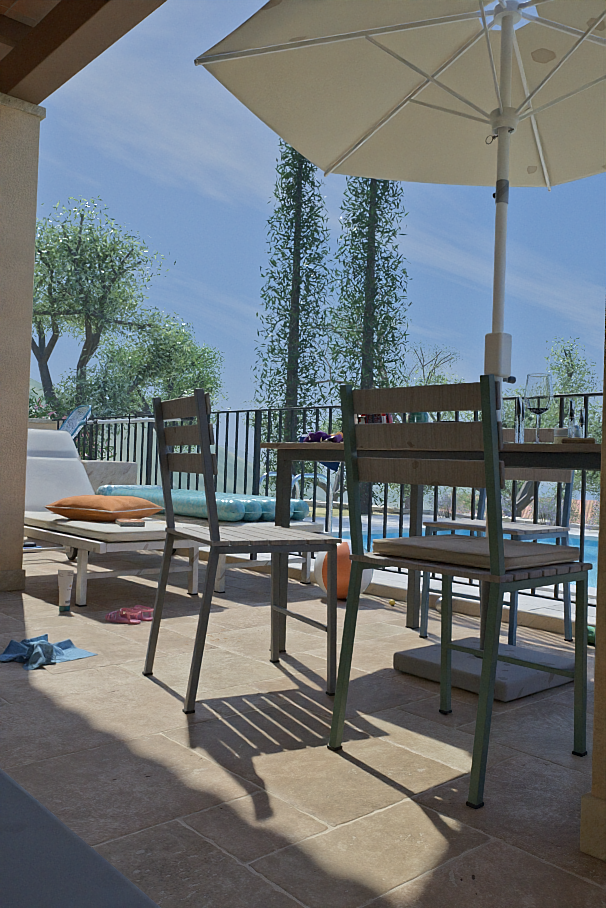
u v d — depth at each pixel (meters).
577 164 3.229
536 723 2.052
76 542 3.468
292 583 4.304
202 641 2.048
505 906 1.185
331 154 3.222
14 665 2.439
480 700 1.552
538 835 1.420
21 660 2.485
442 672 2.111
